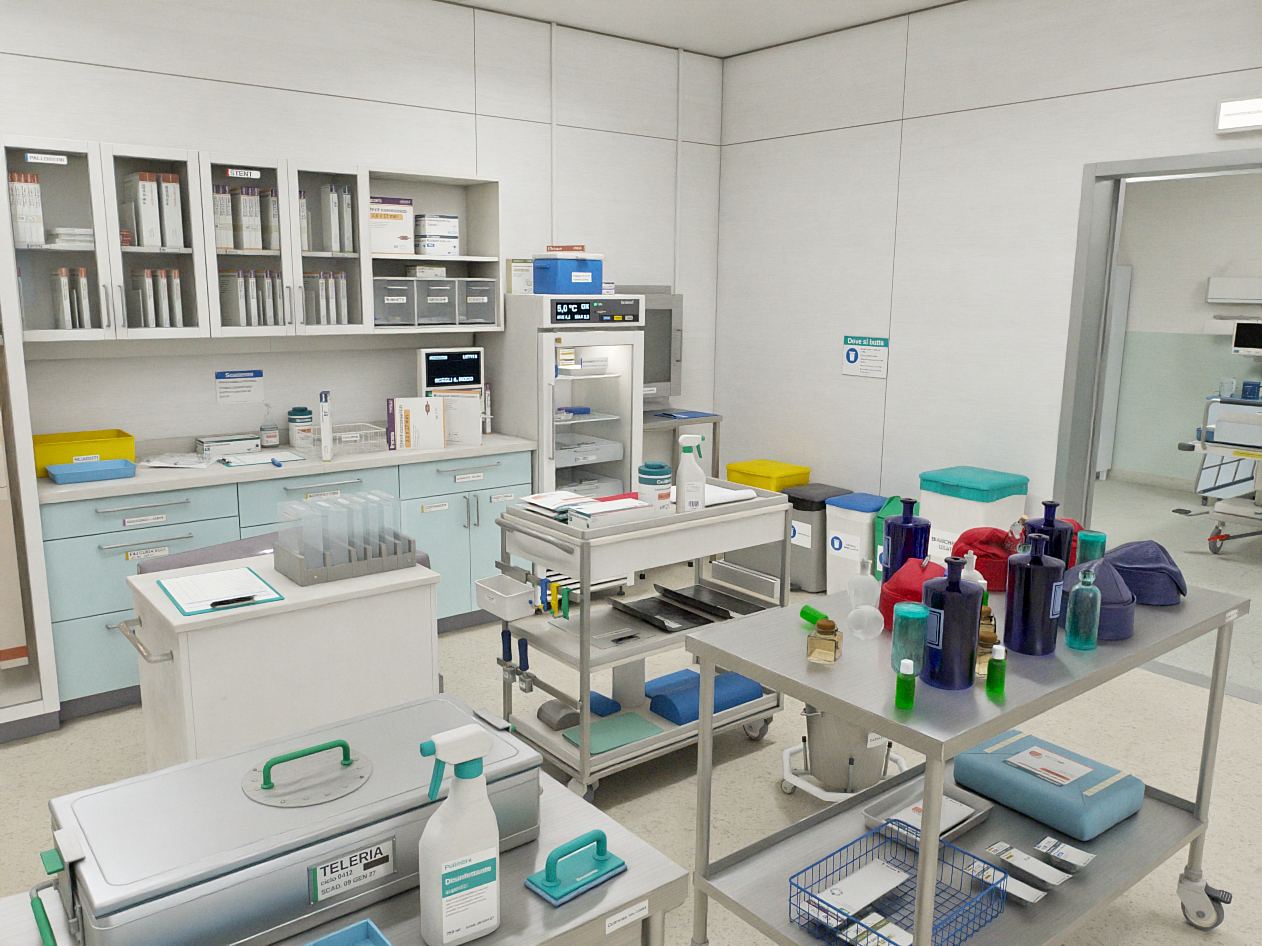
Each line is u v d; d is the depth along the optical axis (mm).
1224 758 3560
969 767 2697
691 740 3334
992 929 2124
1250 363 7812
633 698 3525
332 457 4280
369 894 1271
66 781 3309
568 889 1295
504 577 3246
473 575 4720
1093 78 4270
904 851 2415
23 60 3804
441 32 4832
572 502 3158
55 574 3606
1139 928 2607
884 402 5312
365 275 4387
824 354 5599
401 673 2579
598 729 3308
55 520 3579
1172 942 2552
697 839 2243
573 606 5162
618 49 5486
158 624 2356
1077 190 4377
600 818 1492
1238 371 7885
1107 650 2098
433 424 4531
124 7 3985
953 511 4558
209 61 4210
